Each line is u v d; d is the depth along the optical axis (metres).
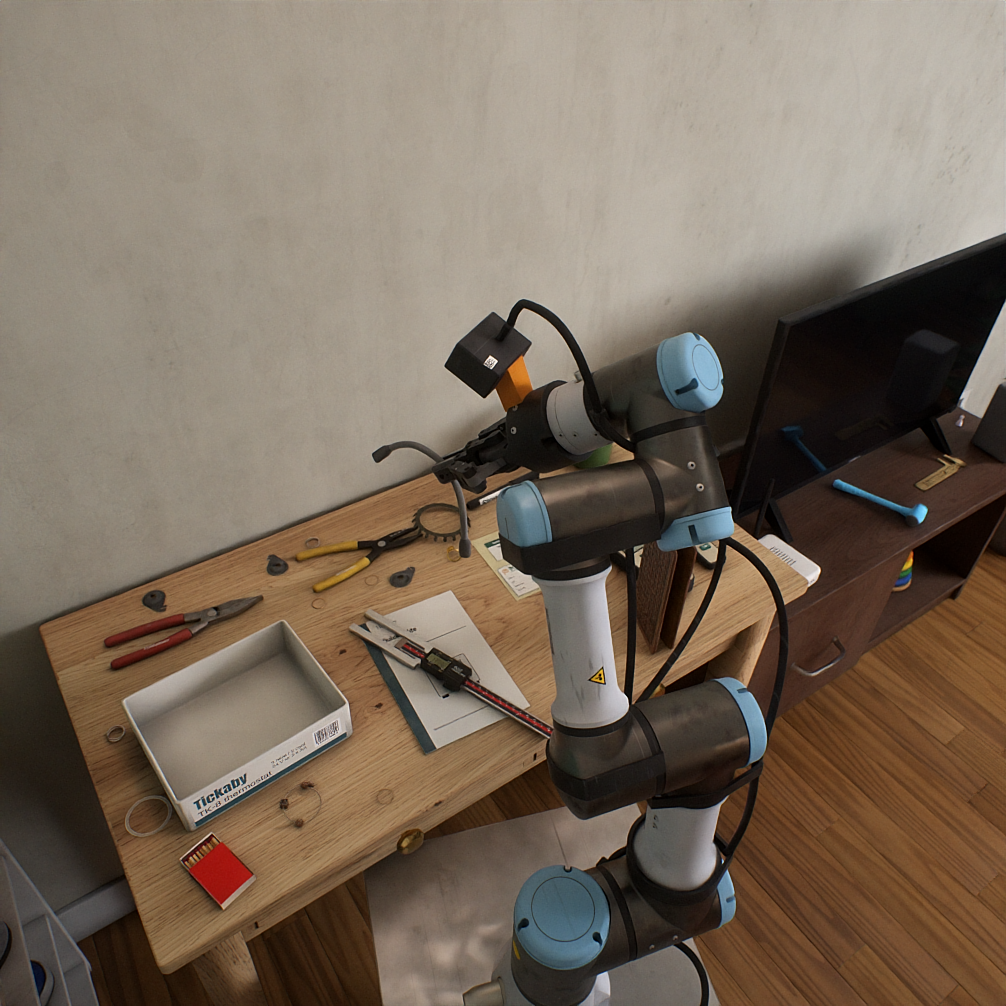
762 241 1.550
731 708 0.702
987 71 1.654
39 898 1.315
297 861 0.880
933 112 1.628
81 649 1.077
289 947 1.537
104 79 0.824
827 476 1.842
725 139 1.349
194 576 1.178
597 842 1.062
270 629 1.040
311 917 1.577
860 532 1.709
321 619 1.126
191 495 1.148
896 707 1.975
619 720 0.666
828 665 1.724
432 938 0.970
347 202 1.038
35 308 0.903
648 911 0.813
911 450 1.923
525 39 1.053
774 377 1.435
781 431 1.555
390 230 1.094
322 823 0.912
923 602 2.121
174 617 1.105
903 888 1.656
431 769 0.964
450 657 1.063
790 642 1.640
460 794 0.954
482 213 1.161
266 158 0.953
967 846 1.726
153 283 0.959
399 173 1.056
